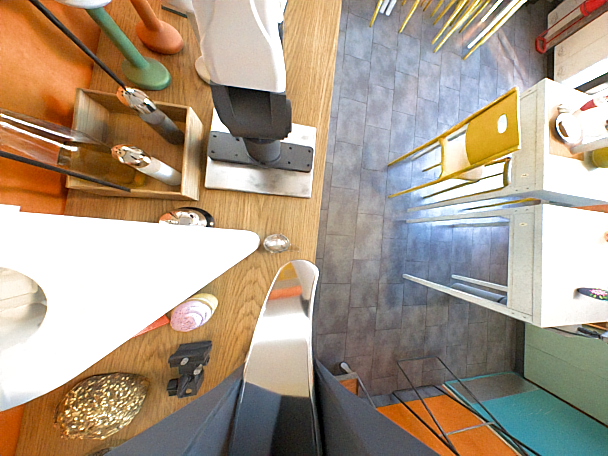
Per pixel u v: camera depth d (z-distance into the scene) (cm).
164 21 25.9
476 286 156.1
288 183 28.1
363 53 138.2
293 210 29.3
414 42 150.7
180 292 5.6
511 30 181.3
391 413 117.1
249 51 10.0
